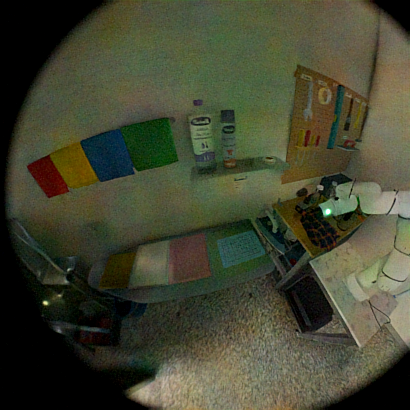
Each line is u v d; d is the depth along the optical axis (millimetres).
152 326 706
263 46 329
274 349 609
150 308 841
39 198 274
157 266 504
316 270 518
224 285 472
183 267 519
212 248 634
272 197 843
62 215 380
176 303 930
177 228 725
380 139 628
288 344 627
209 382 401
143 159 384
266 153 630
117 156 338
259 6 221
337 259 546
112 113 305
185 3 171
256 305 947
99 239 560
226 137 432
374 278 307
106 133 288
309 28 293
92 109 262
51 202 321
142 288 416
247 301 984
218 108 439
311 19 265
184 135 457
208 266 531
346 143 676
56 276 377
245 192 736
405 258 169
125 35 176
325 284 450
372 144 701
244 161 577
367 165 784
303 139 625
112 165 346
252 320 832
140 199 537
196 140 386
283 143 626
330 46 354
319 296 736
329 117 589
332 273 488
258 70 387
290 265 841
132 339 561
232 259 578
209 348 626
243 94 433
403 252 176
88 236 516
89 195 413
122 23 146
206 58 315
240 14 235
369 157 752
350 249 580
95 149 294
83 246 535
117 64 222
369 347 409
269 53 351
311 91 439
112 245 623
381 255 693
